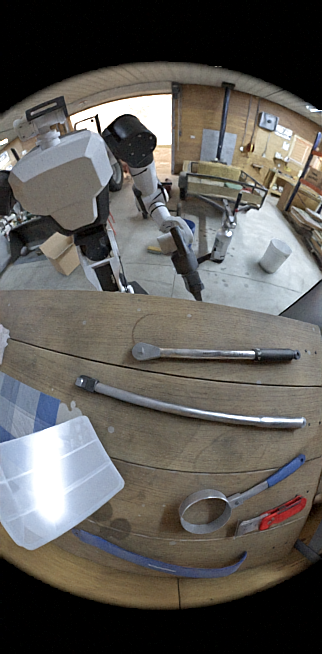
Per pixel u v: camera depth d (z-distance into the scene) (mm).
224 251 1429
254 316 292
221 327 284
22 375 251
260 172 2774
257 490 151
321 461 156
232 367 253
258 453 190
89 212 329
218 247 1400
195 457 197
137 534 133
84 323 296
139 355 251
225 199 1629
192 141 2400
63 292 333
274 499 144
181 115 1577
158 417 225
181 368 256
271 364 251
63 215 298
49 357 267
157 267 1581
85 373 255
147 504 163
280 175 2313
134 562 85
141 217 2096
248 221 2095
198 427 217
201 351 247
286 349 239
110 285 640
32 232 1800
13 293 351
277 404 221
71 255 1492
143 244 1765
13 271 1806
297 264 1663
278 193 2912
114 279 629
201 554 102
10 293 353
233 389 238
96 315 302
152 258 1644
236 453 194
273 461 179
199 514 151
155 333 283
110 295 321
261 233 1941
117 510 156
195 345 272
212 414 209
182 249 413
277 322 286
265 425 193
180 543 121
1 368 256
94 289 1491
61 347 276
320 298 582
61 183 204
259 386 237
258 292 1433
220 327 284
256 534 110
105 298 318
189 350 249
